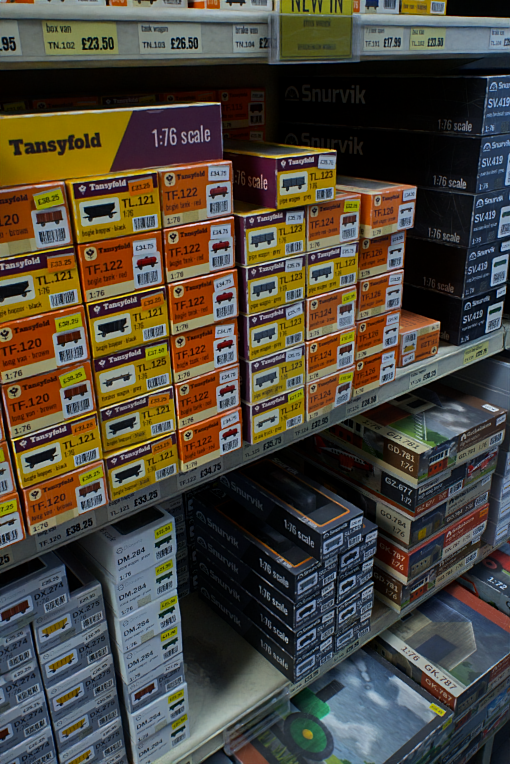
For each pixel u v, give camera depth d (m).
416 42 0.694
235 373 0.651
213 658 0.939
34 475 0.548
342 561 0.875
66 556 0.718
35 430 0.537
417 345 0.863
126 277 0.546
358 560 0.898
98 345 0.548
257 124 0.862
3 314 0.492
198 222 0.577
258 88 0.847
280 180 0.606
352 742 0.915
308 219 0.646
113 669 0.725
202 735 0.834
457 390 1.046
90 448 0.573
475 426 0.944
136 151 0.528
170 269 0.570
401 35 0.678
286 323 0.670
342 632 0.932
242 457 0.722
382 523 0.981
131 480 0.613
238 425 0.673
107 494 0.600
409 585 0.996
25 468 0.541
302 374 0.705
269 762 0.892
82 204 0.503
